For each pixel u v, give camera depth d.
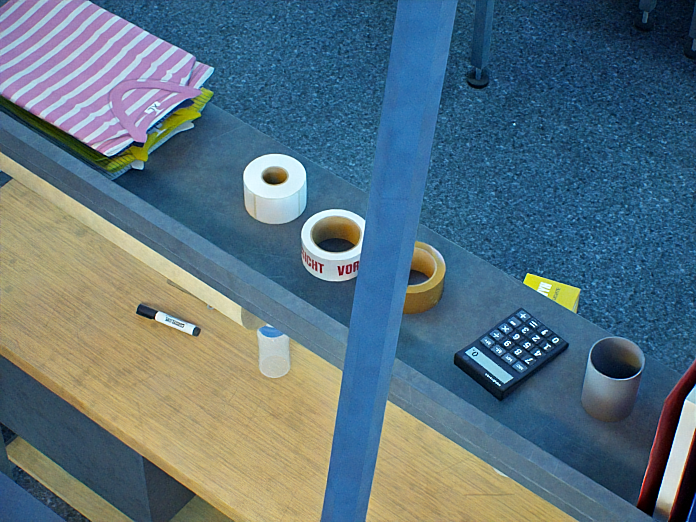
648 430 2.349
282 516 2.888
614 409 2.335
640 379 2.319
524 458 2.195
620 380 2.283
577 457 2.316
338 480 0.562
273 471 2.952
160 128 2.705
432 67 0.447
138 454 3.239
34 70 2.712
